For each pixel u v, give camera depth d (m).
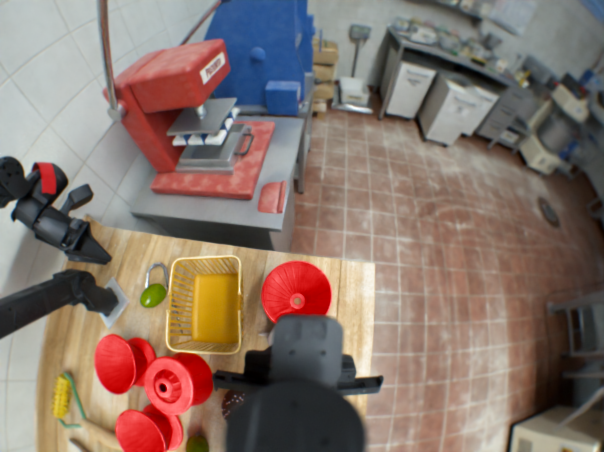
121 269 0.422
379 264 1.382
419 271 1.362
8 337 0.171
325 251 1.417
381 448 0.868
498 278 1.330
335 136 1.917
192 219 0.573
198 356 0.351
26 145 0.211
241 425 0.068
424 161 1.827
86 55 0.277
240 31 0.627
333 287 0.424
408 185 1.685
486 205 1.638
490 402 0.925
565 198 1.809
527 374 0.970
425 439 0.870
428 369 1.077
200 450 0.243
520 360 1.029
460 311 1.232
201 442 0.257
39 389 0.204
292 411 0.077
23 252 0.237
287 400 0.084
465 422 0.888
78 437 0.217
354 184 1.665
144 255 0.441
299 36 0.816
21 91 0.156
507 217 1.591
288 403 0.082
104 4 0.136
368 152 1.836
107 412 0.270
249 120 0.766
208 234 0.745
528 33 1.013
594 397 0.337
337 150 1.831
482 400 0.942
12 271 0.206
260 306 0.405
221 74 0.428
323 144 1.861
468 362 1.074
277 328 0.127
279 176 0.639
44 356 0.247
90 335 0.343
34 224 0.184
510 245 1.460
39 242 0.280
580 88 0.936
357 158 1.795
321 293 0.357
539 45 1.049
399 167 1.771
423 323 1.208
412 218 1.544
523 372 0.983
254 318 0.394
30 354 0.218
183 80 0.327
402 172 1.746
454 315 1.222
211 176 0.594
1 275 0.178
